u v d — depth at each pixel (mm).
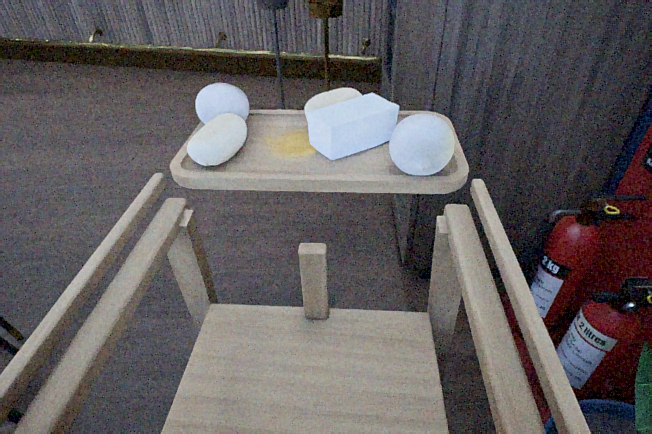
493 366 320
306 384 508
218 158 522
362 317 588
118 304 379
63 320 345
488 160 1021
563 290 997
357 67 2732
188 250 526
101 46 2904
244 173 512
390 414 476
